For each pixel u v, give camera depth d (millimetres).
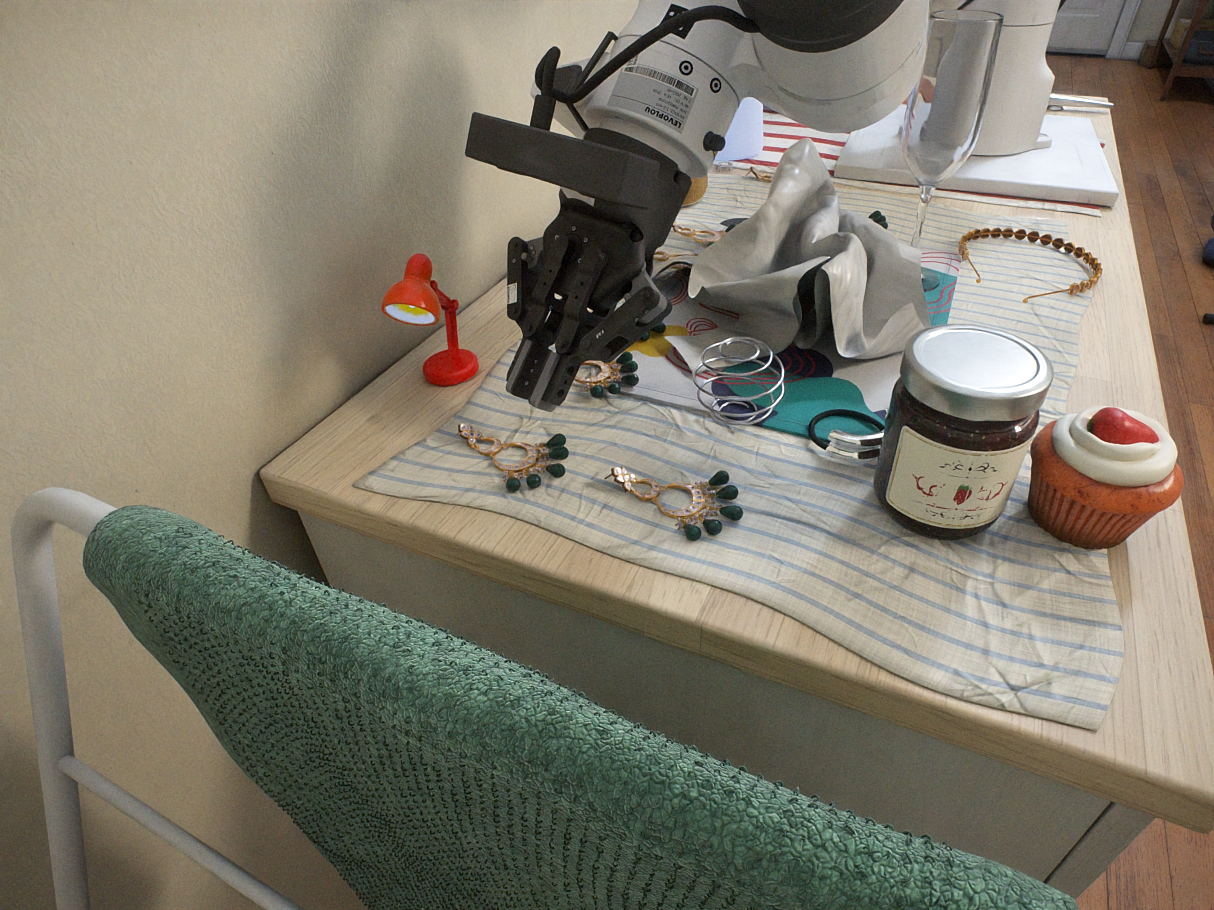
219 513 474
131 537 259
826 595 395
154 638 276
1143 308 637
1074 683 350
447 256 624
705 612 390
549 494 462
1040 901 162
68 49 333
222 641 248
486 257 677
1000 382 366
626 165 372
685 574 409
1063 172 852
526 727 200
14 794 396
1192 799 314
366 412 537
